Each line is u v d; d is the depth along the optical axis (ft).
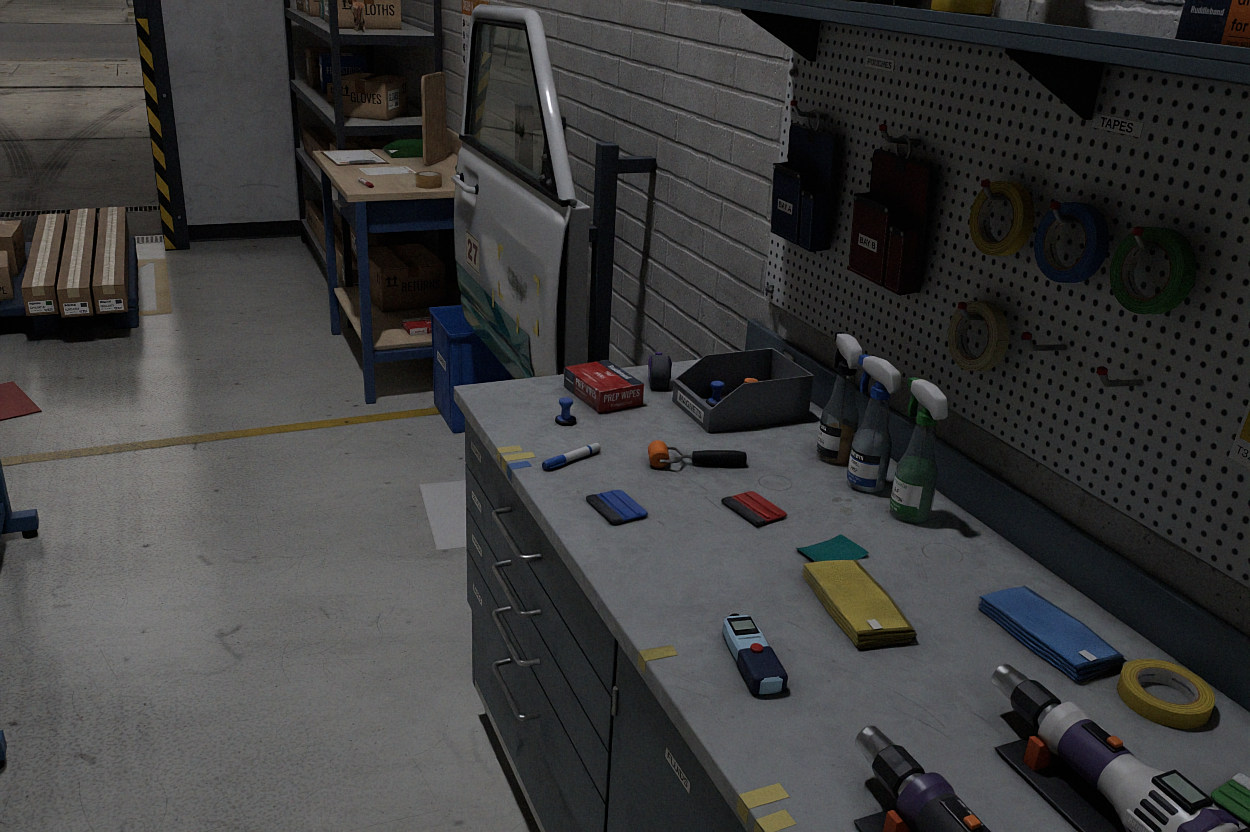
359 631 9.716
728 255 8.636
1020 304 5.632
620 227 10.626
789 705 4.520
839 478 6.519
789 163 7.373
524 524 6.441
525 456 6.571
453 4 15.286
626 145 10.246
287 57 20.273
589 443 6.793
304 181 21.706
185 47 19.863
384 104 16.361
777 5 6.116
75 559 10.553
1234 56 3.574
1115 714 4.571
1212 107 4.462
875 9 5.304
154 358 15.517
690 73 8.858
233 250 20.881
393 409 14.288
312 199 21.915
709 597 5.246
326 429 13.609
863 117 6.685
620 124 10.317
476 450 7.318
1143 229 4.547
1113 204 4.996
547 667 6.358
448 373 13.424
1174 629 4.943
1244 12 3.724
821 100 7.082
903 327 6.573
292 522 11.436
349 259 16.657
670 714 4.554
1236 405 4.530
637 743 5.064
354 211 13.381
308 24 17.252
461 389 7.496
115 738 8.273
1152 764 4.291
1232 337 4.509
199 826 7.510
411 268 15.455
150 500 11.709
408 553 10.985
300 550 10.929
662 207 9.672
